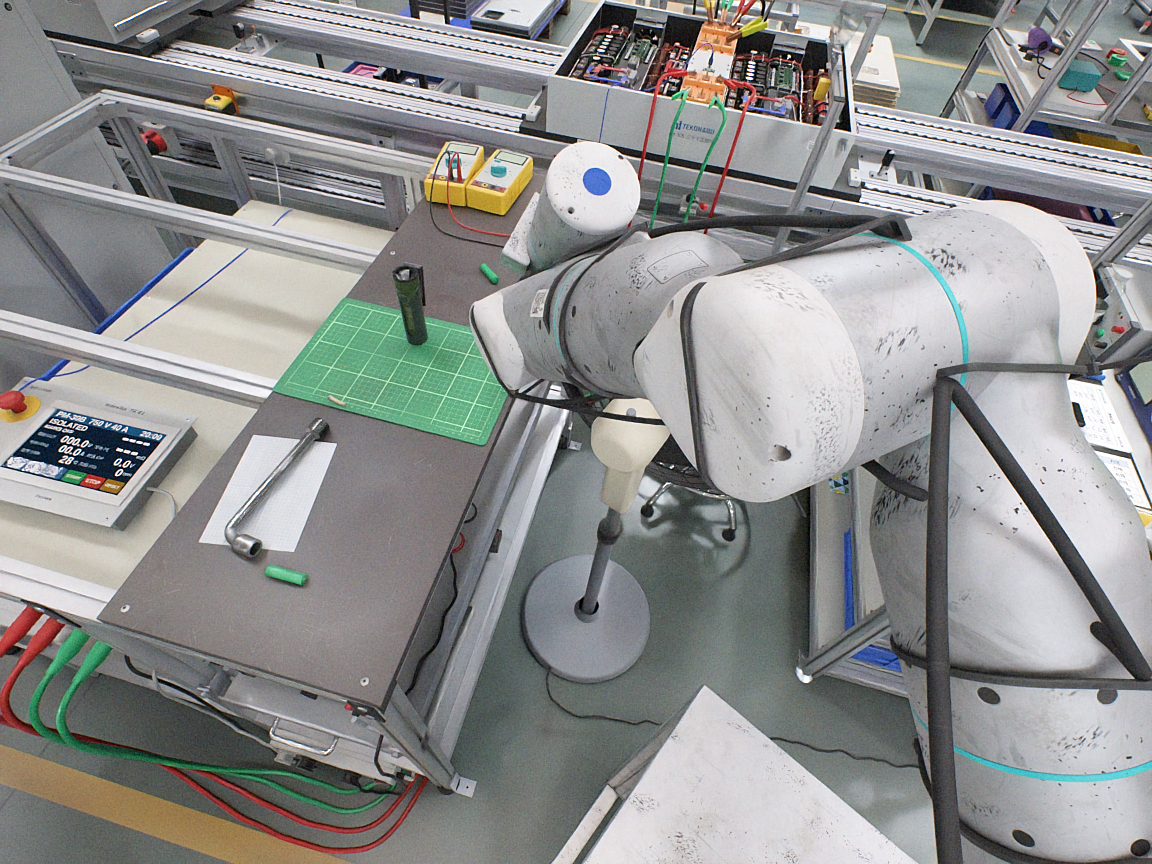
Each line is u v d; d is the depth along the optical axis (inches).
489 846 55.72
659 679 66.14
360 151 55.39
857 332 8.19
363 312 41.04
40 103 61.61
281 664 26.82
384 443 34.62
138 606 27.90
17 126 60.07
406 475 33.40
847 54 86.48
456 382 37.77
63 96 63.62
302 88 85.37
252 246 47.68
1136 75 93.45
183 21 92.81
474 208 49.90
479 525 54.36
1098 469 9.50
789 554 76.93
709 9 89.26
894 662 61.71
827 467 8.76
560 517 77.71
